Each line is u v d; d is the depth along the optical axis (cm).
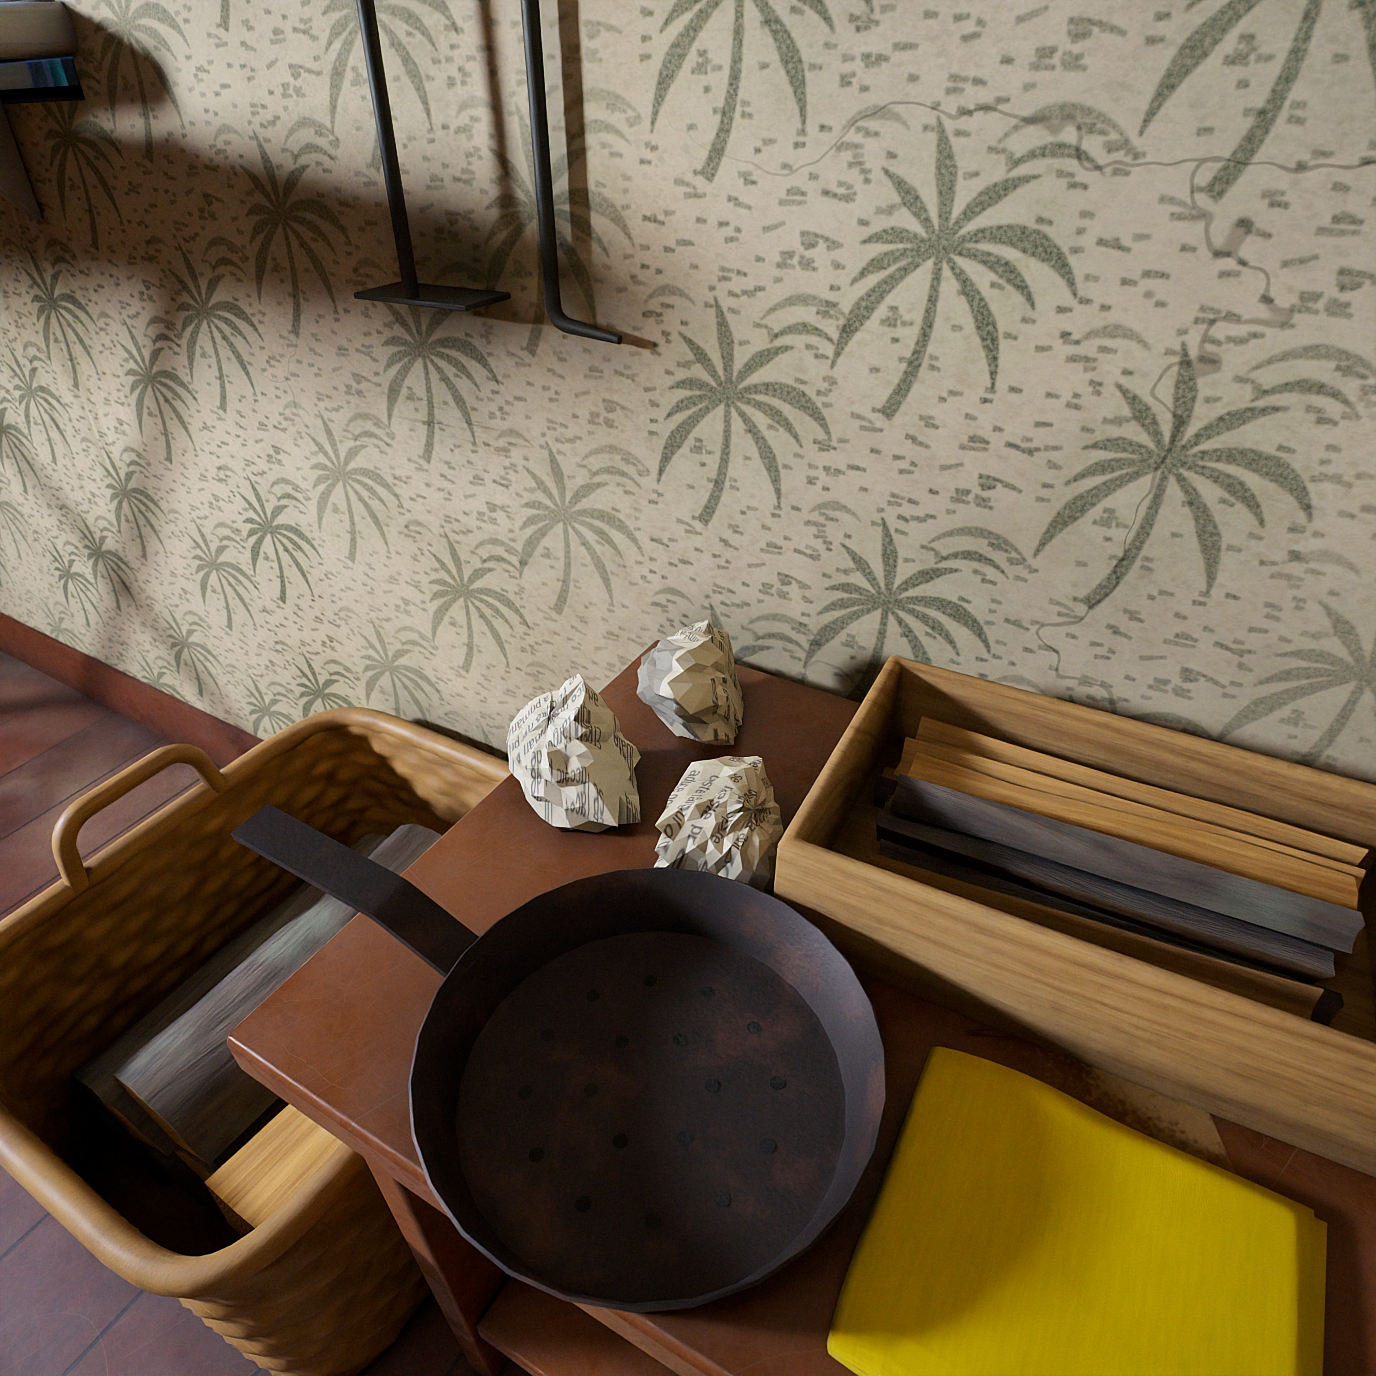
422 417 67.4
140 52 62.2
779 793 50.1
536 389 60.4
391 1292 63.2
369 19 46.7
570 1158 33.1
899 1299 28.8
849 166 43.1
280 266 66.6
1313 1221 30.5
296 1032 37.8
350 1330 60.7
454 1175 31.5
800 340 49.2
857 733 44.2
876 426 49.6
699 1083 35.6
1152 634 47.8
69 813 67.9
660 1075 35.9
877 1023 34.1
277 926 77.7
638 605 66.4
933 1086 35.0
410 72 52.3
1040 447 45.7
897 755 51.4
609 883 40.6
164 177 67.8
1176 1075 34.3
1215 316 38.7
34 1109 69.2
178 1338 66.9
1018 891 40.6
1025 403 44.9
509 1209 31.6
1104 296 40.5
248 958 72.0
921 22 38.3
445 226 57.0
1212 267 37.8
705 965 40.3
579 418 59.9
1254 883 37.6
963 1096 34.3
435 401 65.8
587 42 46.1
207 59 59.4
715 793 42.7
